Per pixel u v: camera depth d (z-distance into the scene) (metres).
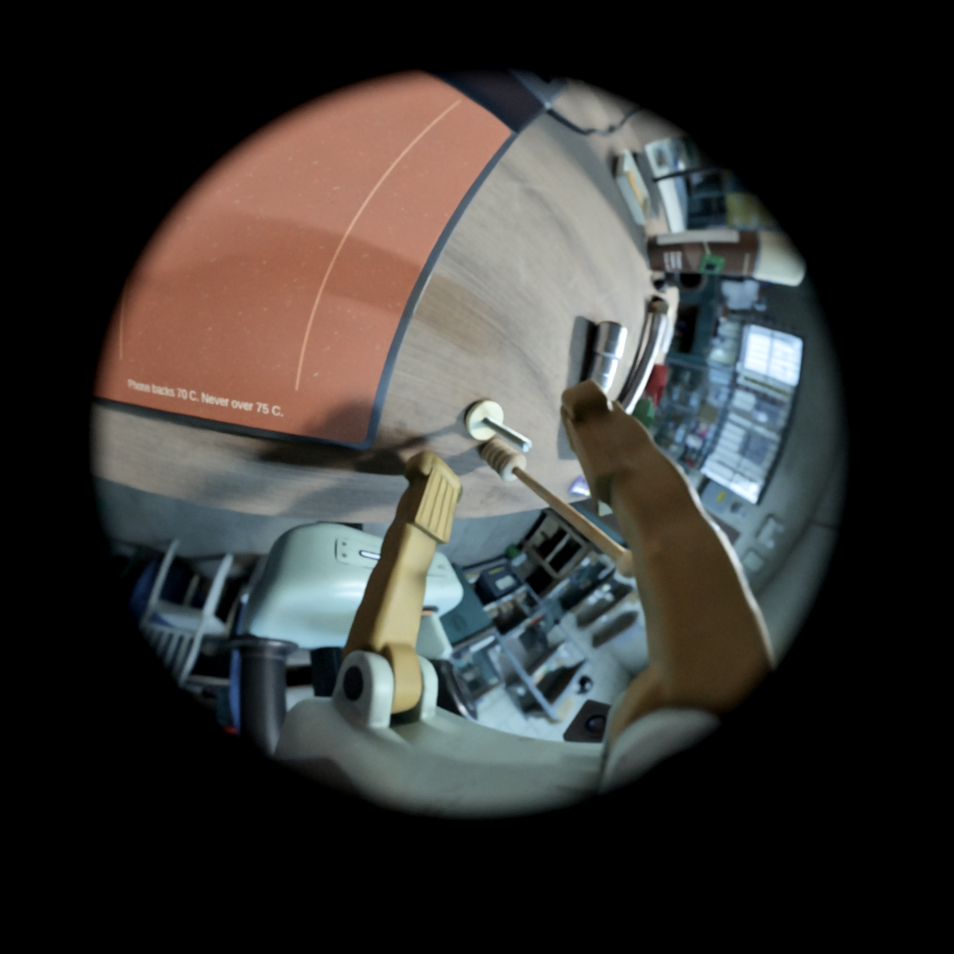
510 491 0.167
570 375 0.138
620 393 0.213
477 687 0.862
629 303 0.142
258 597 0.070
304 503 0.078
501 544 2.050
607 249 0.094
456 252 0.061
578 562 1.602
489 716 0.614
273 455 0.061
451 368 0.089
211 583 0.445
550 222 0.067
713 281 0.638
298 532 0.119
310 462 0.073
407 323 0.063
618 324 0.108
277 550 0.100
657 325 0.168
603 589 1.559
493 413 0.109
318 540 0.120
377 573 0.051
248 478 0.056
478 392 0.104
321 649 0.127
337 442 0.070
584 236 0.080
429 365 0.083
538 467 0.174
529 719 0.581
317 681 0.090
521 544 2.430
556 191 0.055
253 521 0.586
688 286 0.152
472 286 0.073
